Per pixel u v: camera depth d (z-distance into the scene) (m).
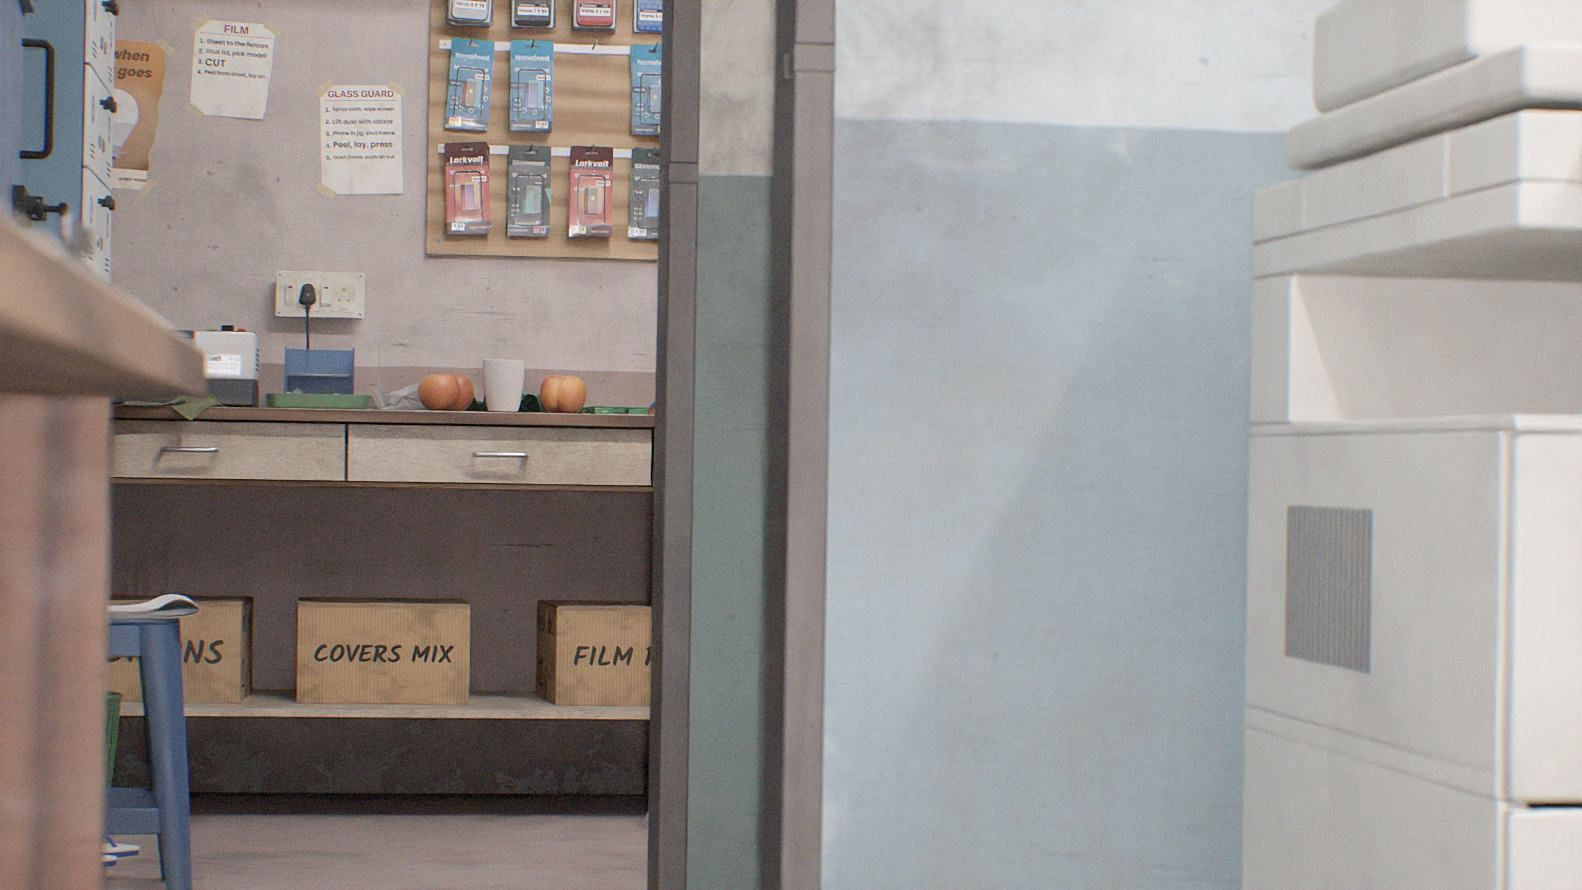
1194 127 2.833
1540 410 2.653
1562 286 2.656
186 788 5.152
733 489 3.917
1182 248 2.831
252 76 6.937
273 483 6.386
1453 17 2.275
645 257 7.031
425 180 6.986
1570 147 2.116
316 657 6.511
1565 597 2.114
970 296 2.807
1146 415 2.826
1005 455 2.810
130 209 6.906
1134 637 2.824
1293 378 2.627
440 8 6.978
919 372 2.801
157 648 5.146
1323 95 2.581
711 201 3.916
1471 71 2.236
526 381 7.011
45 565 1.709
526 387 7.011
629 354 7.039
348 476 6.383
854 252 2.794
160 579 6.910
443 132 6.977
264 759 6.936
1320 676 2.527
